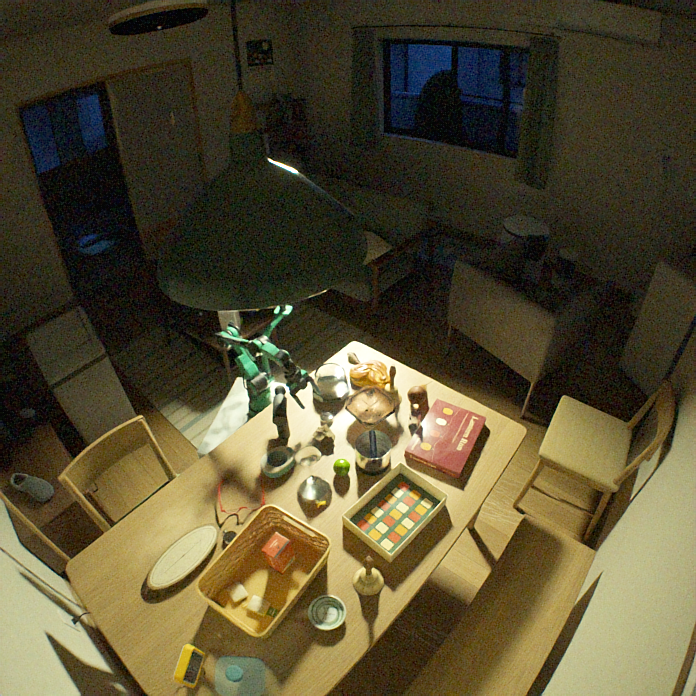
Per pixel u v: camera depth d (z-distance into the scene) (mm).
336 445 1382
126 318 3285
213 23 3238
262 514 1101
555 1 2304
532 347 2040
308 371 2711
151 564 1048
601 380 2546
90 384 1931
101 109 4917
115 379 2039
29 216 2838
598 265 3377
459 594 1602
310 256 553
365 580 977
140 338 3052
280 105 4052
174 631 902
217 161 4130
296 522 1078
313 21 3801
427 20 3090
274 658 863
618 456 1564
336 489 1253
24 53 2119
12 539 1261
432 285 3335
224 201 545
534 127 3019
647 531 1029
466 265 2253
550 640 1065
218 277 532
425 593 1620
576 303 1962
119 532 1120
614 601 950
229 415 1718
